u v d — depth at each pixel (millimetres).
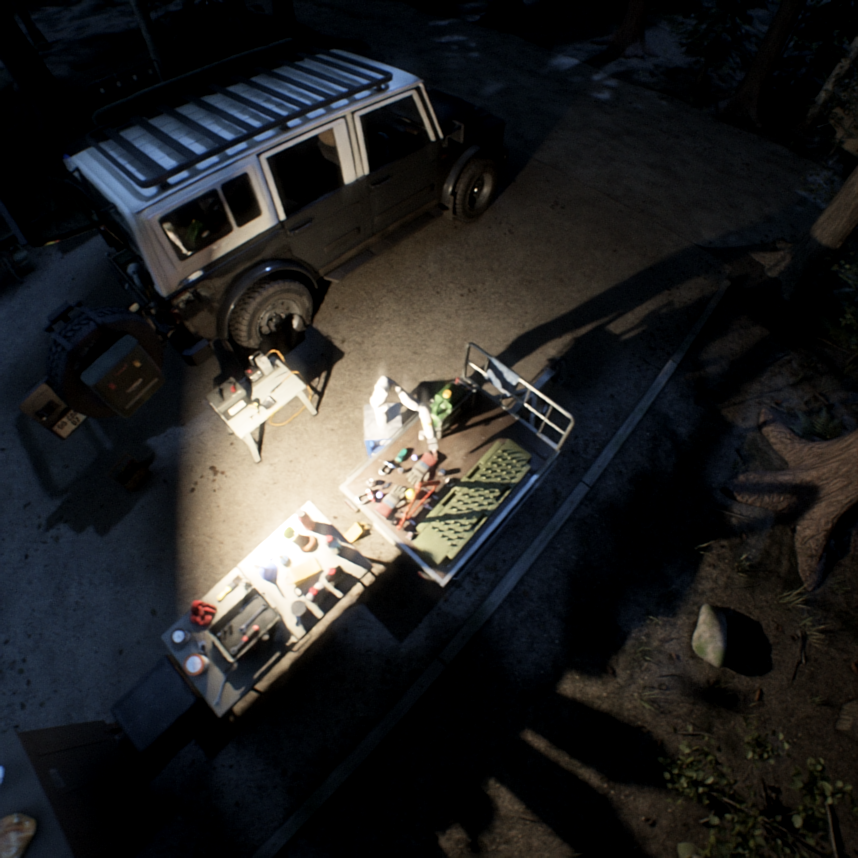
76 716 2594
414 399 2783
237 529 3378
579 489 3545
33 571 3076
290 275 3905
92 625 2919
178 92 3345
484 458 3008
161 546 3269
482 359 4324
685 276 5130
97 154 2945
